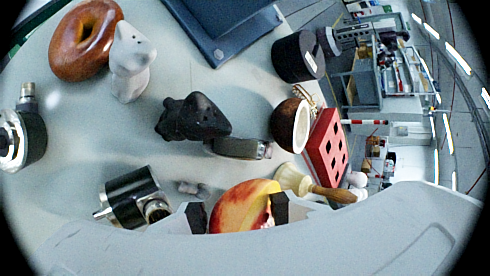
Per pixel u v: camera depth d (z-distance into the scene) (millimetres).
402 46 2284
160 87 185
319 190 269
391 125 5008
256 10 141
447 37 1114
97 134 139
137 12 149
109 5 99
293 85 341
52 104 95
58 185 99
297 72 281
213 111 115
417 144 3833
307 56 261
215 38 205
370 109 2325
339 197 231
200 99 104
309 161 402
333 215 55
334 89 2414
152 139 183
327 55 2127
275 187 115
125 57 77
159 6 166
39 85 77
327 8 2563
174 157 201
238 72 256
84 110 127
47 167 90
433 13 1098
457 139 1485
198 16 185
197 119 109
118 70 83
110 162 150
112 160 151
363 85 2097
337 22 2873
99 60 114
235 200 91
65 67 84
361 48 3101
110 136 150
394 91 2046
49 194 87
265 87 294
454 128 1683
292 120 247
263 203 100
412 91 1715
